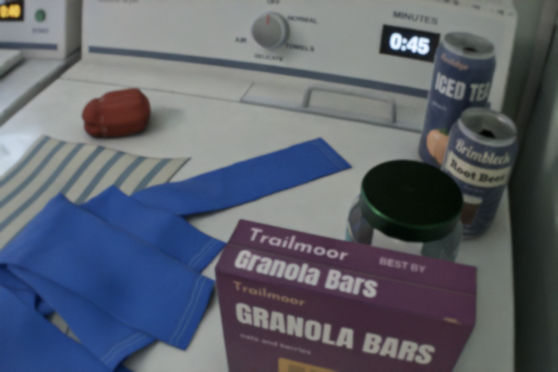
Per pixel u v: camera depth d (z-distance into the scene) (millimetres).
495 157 422
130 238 462
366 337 289
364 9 658
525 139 852
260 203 535
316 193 548
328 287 278
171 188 531
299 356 321
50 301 401
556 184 642
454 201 360
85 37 789
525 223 770
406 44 659
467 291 275
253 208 529
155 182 558
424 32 646
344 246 302
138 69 776
